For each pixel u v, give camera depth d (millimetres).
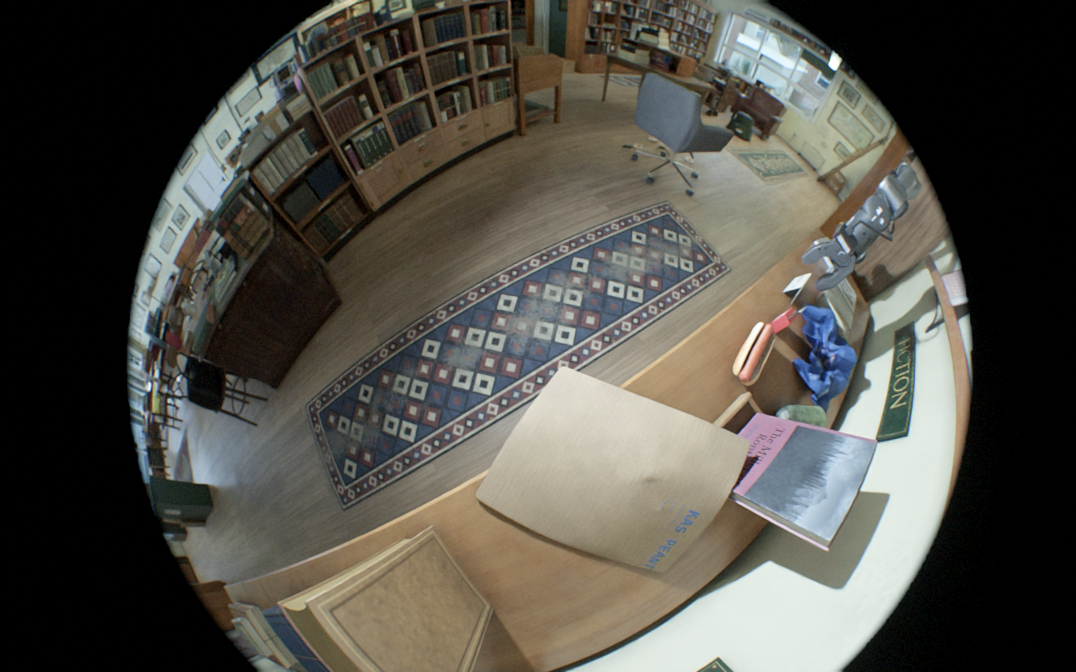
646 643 241
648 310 1442
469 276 1485
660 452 293
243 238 593
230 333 729
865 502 149
